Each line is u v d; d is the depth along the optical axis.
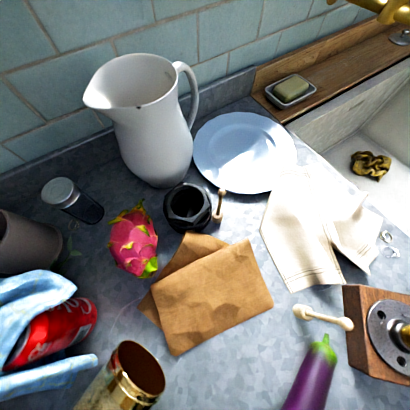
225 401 0.247
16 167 0.321
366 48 0.576
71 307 0.239
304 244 0.306
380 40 0.593
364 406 0.243
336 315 0.286
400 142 0.749
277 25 0.401
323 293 0.298
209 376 0.258
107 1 0.238
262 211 0.358
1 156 0.306
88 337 0.278
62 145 0.347
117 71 0.254
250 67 0.429
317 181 0.380
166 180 0.331
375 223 0.343
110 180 0.391
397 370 0.224
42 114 0.292
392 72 0.550
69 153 0.344
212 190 0.378
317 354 0.244
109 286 0.307
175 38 0.312
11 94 0.255
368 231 0.336
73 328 0.231
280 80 0.483
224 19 0.332
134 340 0.276
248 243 0.300
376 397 0.247
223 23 0.336
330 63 0.547
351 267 0.314
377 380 0.254
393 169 0.767
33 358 0.185
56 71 0.262
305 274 0.306
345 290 0.291
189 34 0.319
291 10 0.391
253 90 0.485
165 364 0.264
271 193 0.352
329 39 0.494
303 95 0.483
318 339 0.274
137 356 0.264
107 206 0.366
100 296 0.301
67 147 0.338
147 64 0.258
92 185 0.386
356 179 0.750
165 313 0.274
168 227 0.347
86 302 0.276
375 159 0.747
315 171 0.391
